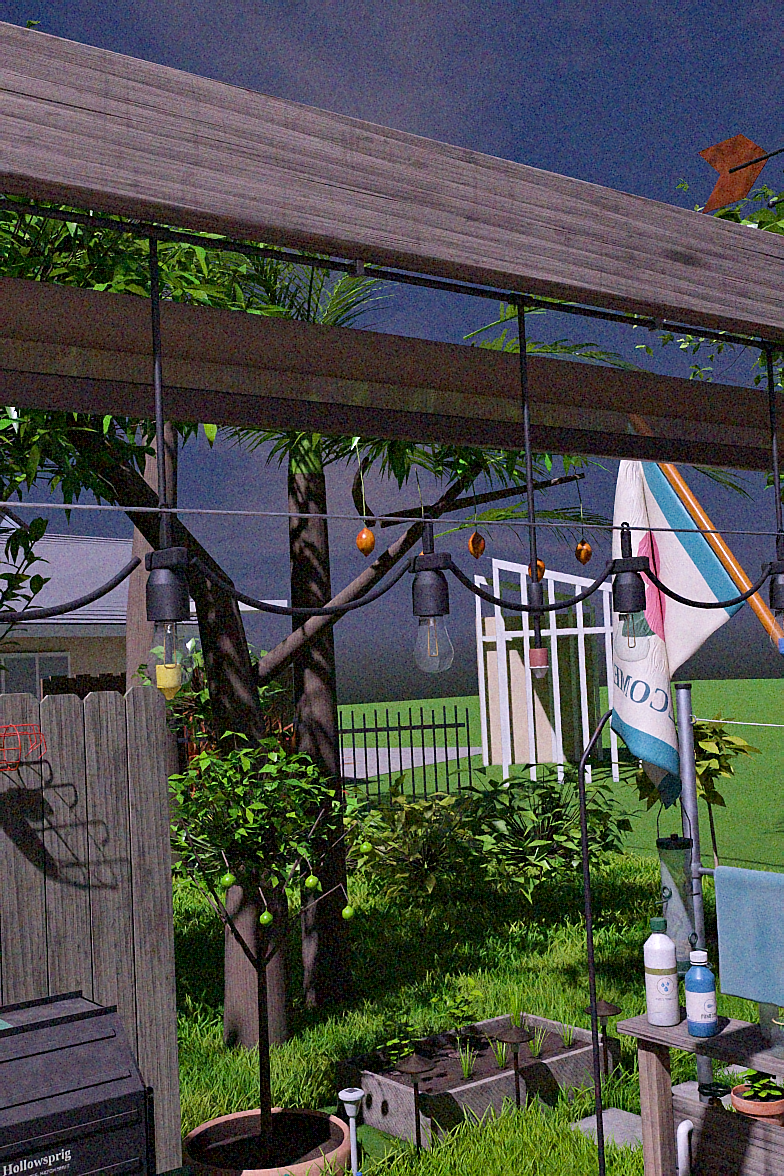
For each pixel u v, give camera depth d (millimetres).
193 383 1361
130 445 5921
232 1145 4864
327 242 1348
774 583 1703
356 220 1359
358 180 1364
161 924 4146
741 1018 6026
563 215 1554
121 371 1311
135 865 4105
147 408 1314
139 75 1212
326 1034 5931
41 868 3917
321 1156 4715
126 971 4062
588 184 1585
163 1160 4093
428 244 1418
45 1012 3442
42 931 3905
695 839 4046
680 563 2447
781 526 1855
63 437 4688
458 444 1584
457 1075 5147
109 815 4064
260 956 4715
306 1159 4693
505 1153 4560
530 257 1514
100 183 1179
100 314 1269
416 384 1538
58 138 1157
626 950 7243
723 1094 2473
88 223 1221
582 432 1705
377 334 1493
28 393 1237
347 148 1358
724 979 3943
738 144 2336
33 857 3904
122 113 1198
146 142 1211
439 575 1327
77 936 3971
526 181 1519
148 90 1217
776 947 3791
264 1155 4688
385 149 1390
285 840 4854
